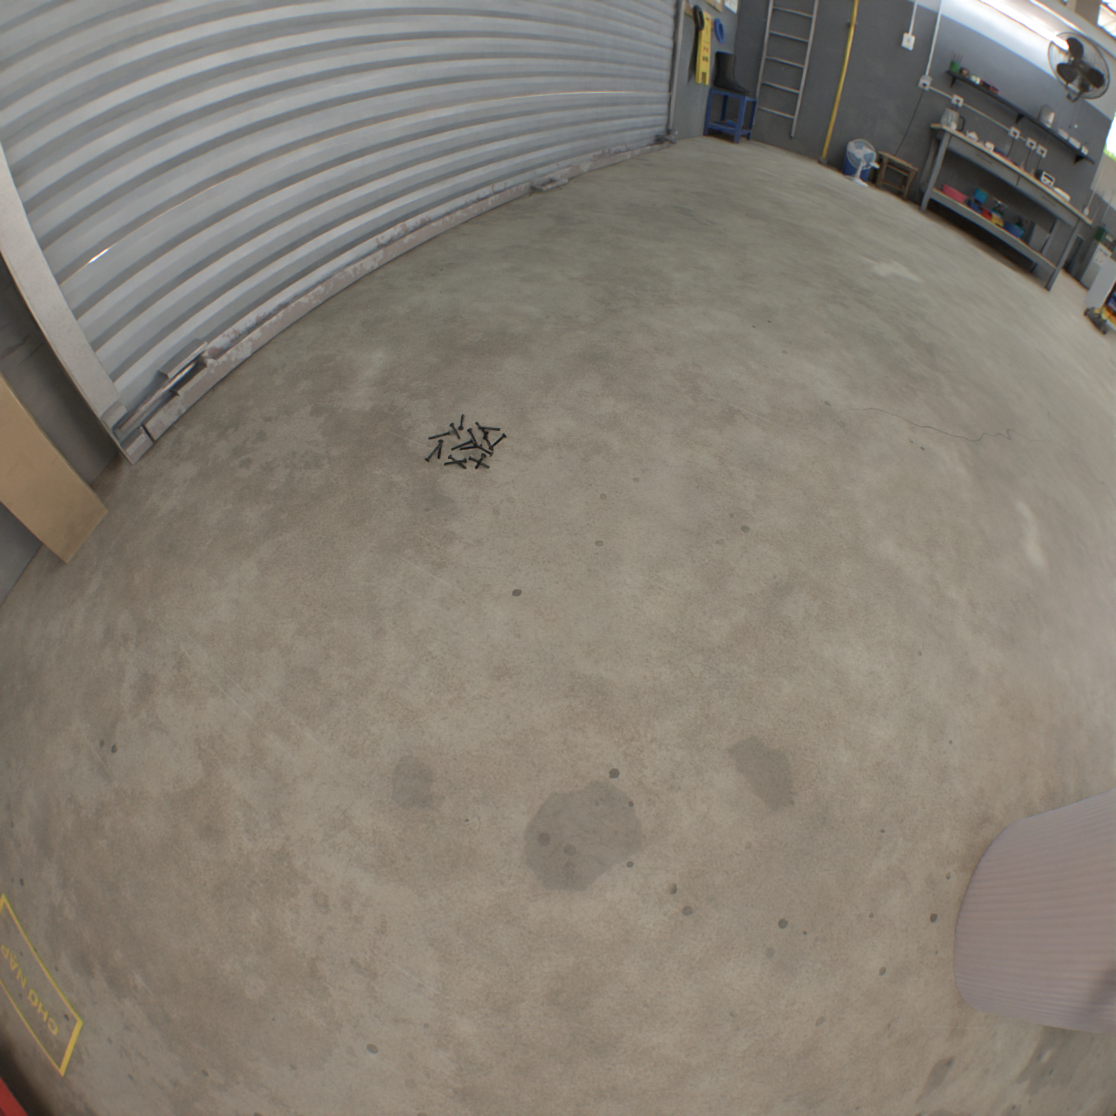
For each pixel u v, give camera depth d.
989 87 1.260
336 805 0.409
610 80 1.348
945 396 0.818
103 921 0.276
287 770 0.423
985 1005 0.204
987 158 1.653
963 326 1.081
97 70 0.185
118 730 0.418
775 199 1.591
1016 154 1.611
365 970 0.317
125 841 0.344
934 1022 0.235
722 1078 0.250
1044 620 0.516
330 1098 0.219
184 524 0.590
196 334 0.689
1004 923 0.235
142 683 0.456
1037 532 0.617
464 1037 0.285
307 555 0.565
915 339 0.952
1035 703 0.444
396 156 0.855
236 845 0.371
